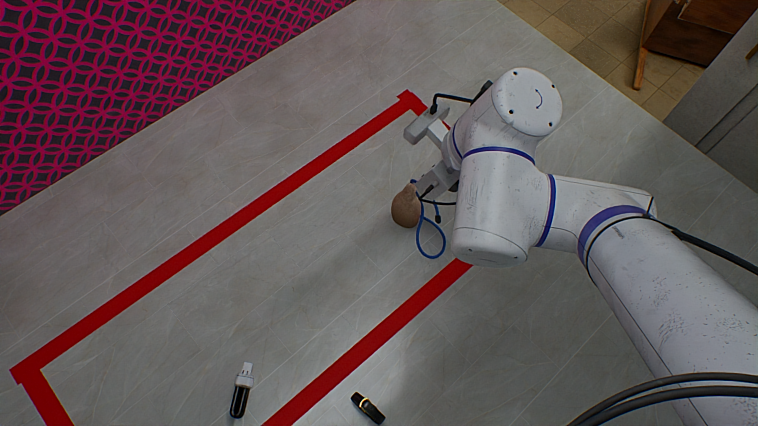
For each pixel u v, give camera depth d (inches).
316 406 39.68
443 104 34.89
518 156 27.19
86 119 44.67
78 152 46.52
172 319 42.10
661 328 16.71
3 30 35.00
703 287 16.98
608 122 52.78
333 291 43.73
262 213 46.61
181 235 45.35
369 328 42.49
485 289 44.39
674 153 51.46
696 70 94.75
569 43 96.27
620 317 19.83
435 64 55.15
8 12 34.44
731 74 50.20
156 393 39.58
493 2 59.62
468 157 28.16
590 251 23.49
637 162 50.79
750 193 49.80
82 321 41.70
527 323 43.24
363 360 41.33
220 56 50.41
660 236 20.94
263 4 49.60
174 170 48.15
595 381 41.40
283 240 45.56
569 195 26.49
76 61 40.29
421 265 45.09
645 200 26.60
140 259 44.22
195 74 49.78
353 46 55.76
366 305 43.32
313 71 54.01
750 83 49.40
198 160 48.73
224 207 46.71
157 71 46.39
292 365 40.93
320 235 45.92
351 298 43.53
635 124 52.82
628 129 52.51
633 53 95.89
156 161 48.49
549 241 27.11
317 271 44.44
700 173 50.55
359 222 46.64
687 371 14.89
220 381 40.17
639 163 50.75
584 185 26.99
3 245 44.23
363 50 55.57
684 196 49.32
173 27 44.34
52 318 41.71
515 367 41.61
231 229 45.79
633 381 41.52
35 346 40.69
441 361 41.57
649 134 52.35
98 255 44.21
